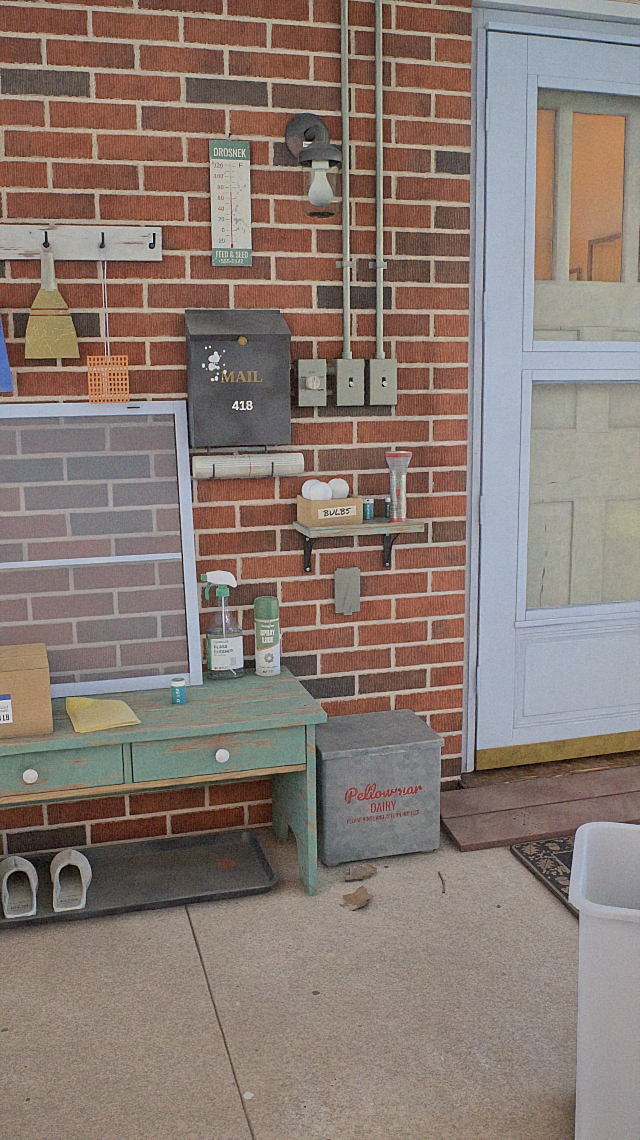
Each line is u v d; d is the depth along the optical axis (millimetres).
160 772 2261
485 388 2770
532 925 2275
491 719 2970
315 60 2455
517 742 3009
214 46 2389
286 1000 2008
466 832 2687
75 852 2532
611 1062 1453
